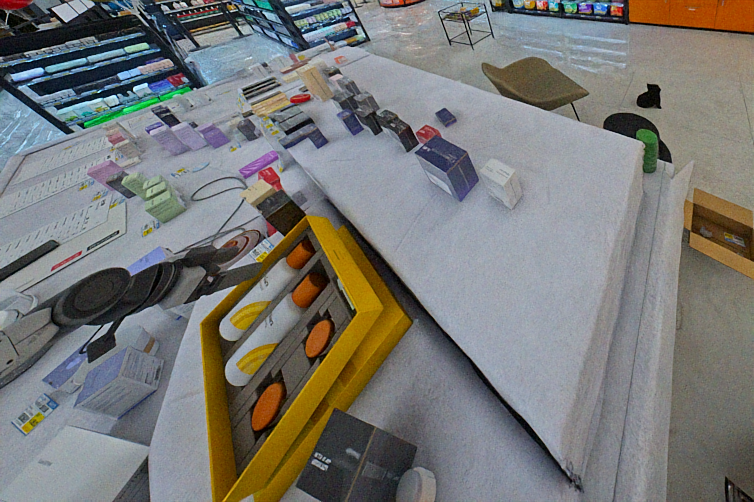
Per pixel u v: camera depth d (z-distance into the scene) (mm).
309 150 865
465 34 4080
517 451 385
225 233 887
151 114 1715
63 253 889
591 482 424
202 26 6298
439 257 529
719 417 773
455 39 3927
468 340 417
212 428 380
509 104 972
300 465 386
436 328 534
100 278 394
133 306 404
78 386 589
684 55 2731
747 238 1173
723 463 709
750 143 1641
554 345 400
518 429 409
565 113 2101
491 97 1028
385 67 1395
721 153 1598
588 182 645
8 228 1012
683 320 965
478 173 706
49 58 2330
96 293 382
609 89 2331
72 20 2684
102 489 423
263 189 679
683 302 1009
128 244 895
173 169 1212
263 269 558
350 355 433
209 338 477
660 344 548
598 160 701
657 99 1981
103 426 535
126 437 518
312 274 525
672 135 1770
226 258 553
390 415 426
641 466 421
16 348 321
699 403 799
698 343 910
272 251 567
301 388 401
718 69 2426
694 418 776
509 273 491
